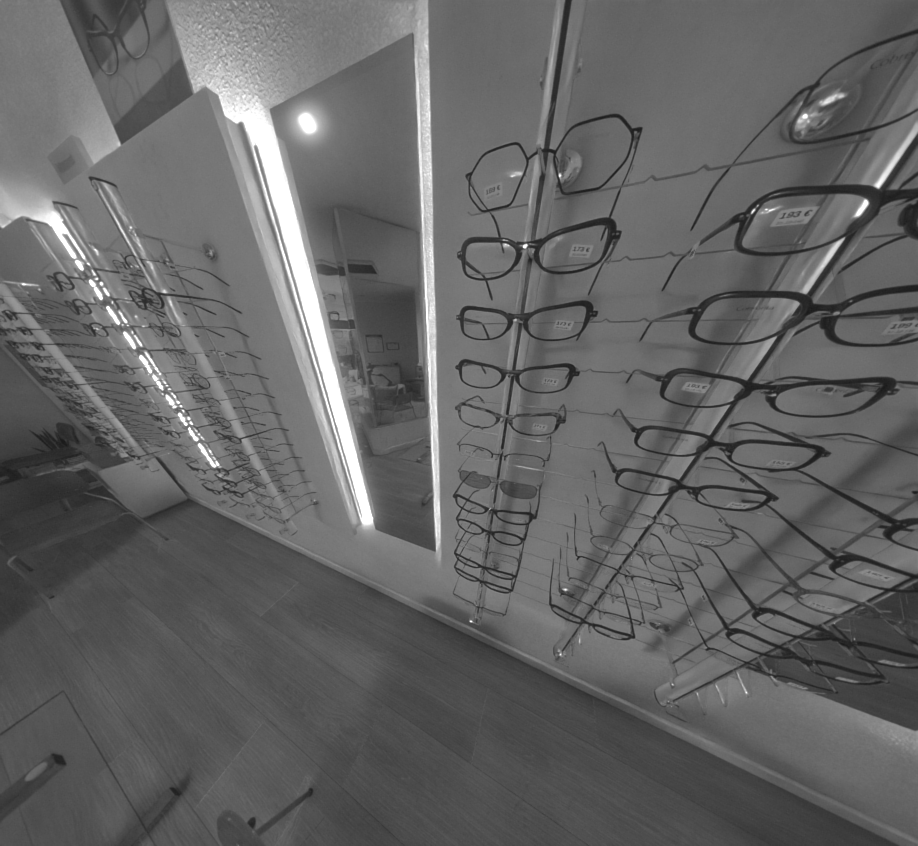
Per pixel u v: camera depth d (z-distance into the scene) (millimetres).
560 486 517
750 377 218
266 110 467
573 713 1016
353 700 1047
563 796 831
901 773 635
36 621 1328
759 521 398
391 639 1260
